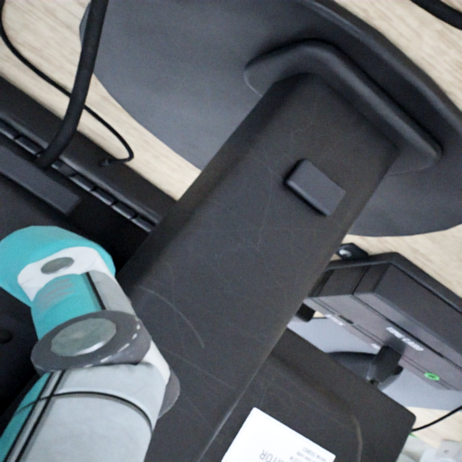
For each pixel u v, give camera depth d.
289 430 0.402
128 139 0.541
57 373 0.121
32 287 0.155
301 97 0.356
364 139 0.375
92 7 0.358
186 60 0.412
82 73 0.367
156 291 0.302
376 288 0.514
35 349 0.131
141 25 0.400
